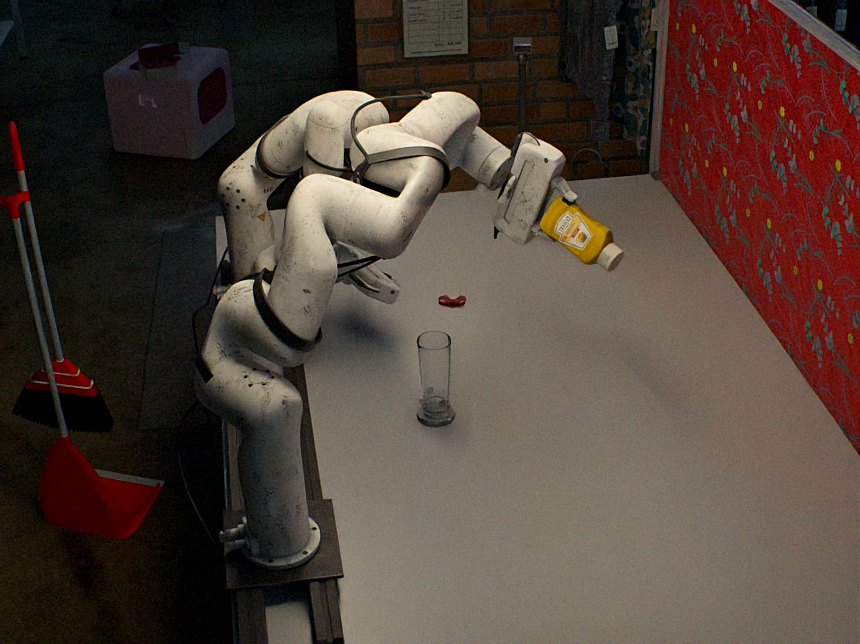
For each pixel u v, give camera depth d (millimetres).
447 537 1922
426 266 2654
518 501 1993
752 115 2380
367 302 2532
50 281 4347
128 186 5004
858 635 1707
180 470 1866
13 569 3067
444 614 1779
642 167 4115
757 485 2008
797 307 2273
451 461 2085
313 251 1645
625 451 2097
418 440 2137
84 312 4158
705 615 1759
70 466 3084
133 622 2912
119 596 2989
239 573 1792
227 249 2512
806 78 2113
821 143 2088
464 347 2383
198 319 4105
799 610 1758
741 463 2059
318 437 2148
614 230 2779
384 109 2150
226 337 1718
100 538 3175
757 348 2358
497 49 3930
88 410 3050
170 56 5263
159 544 3157
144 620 2919
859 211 1976
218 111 5305
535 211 2025
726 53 2472
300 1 7098
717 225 2648
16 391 3758
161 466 3436
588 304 2509
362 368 2328
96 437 3554
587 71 3500
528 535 1922
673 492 2001
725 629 1733
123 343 3987
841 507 1951
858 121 1938
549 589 1818
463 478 2046
